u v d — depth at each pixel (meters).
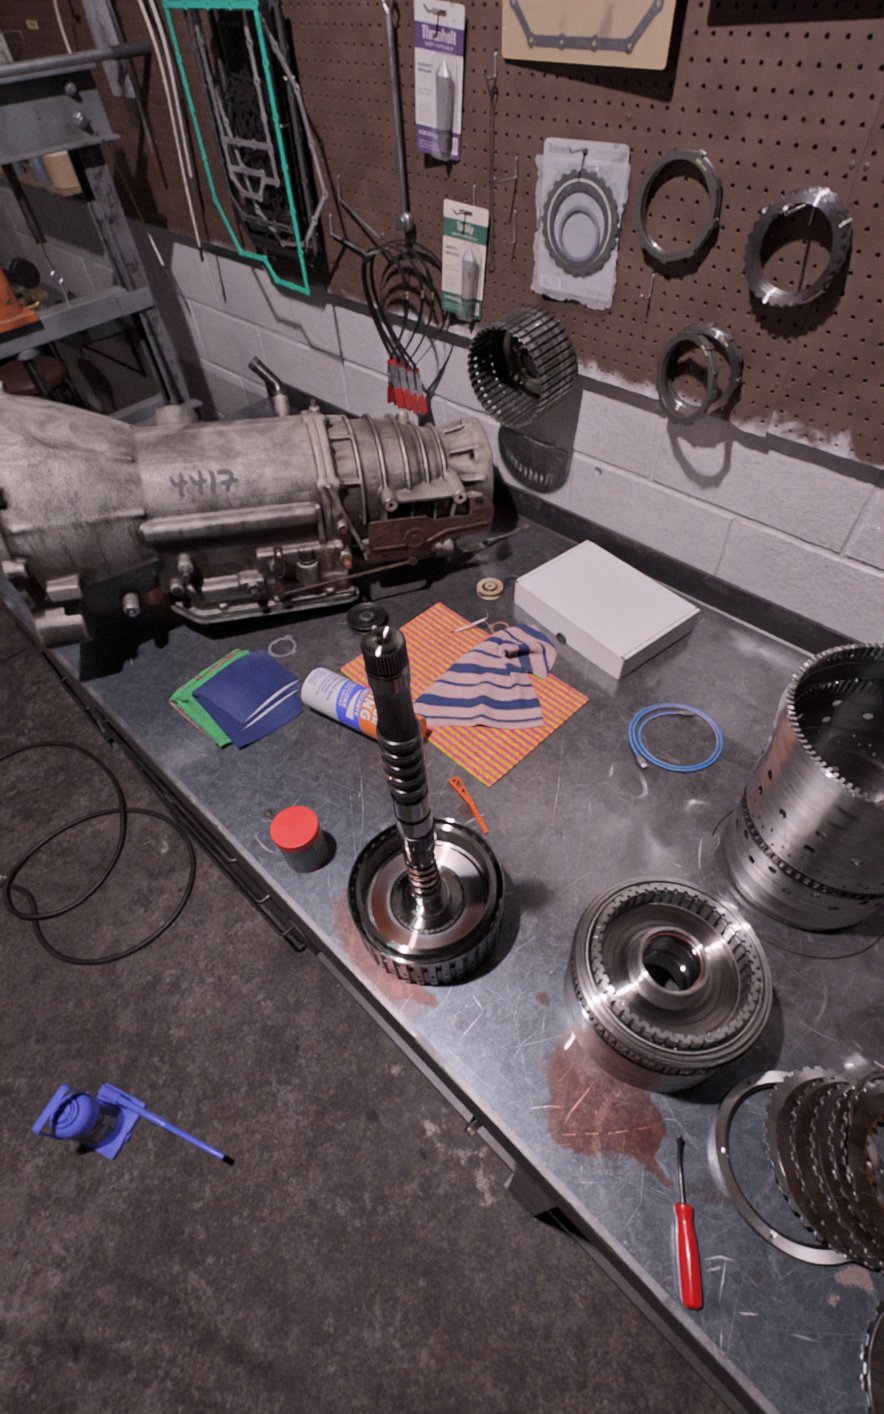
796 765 0.770
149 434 1.258
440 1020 0.931
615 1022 0.769
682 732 1.229
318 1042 1.754
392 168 1.323
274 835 1.027
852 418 1.013
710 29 0.860
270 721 1.293
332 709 1.238
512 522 1.681
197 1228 1.515
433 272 1.405
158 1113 1.669
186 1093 1.694
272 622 1.488
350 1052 1.734
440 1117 1.629
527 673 1.340
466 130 1.170
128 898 2.050
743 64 0.881
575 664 1.354
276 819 1.046
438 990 0.957
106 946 1.955
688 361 1.137
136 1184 1.576
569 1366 1.339
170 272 2.203
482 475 1.426
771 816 0.864
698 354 1.118
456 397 1.619
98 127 1.624
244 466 1.267
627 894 0.847
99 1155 1.618
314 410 1.328
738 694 1.279
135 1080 1.720
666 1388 1.311
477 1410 1.306
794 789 0.803
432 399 1.682
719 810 1.120
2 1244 1.516
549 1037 0.909
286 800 1.181
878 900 0.883
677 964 0.875
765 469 1.186
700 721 1.243
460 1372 1.342
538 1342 1.364
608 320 1.195
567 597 1.399
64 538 1.166
